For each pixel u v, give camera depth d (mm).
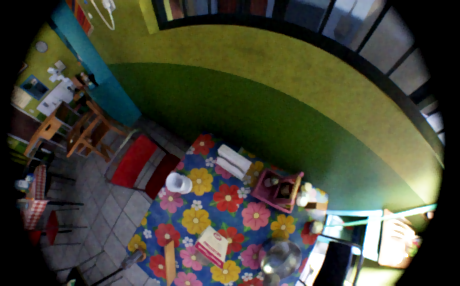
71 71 1121
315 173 489
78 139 533
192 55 317
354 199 416
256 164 489
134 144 502
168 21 252
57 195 776
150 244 309
